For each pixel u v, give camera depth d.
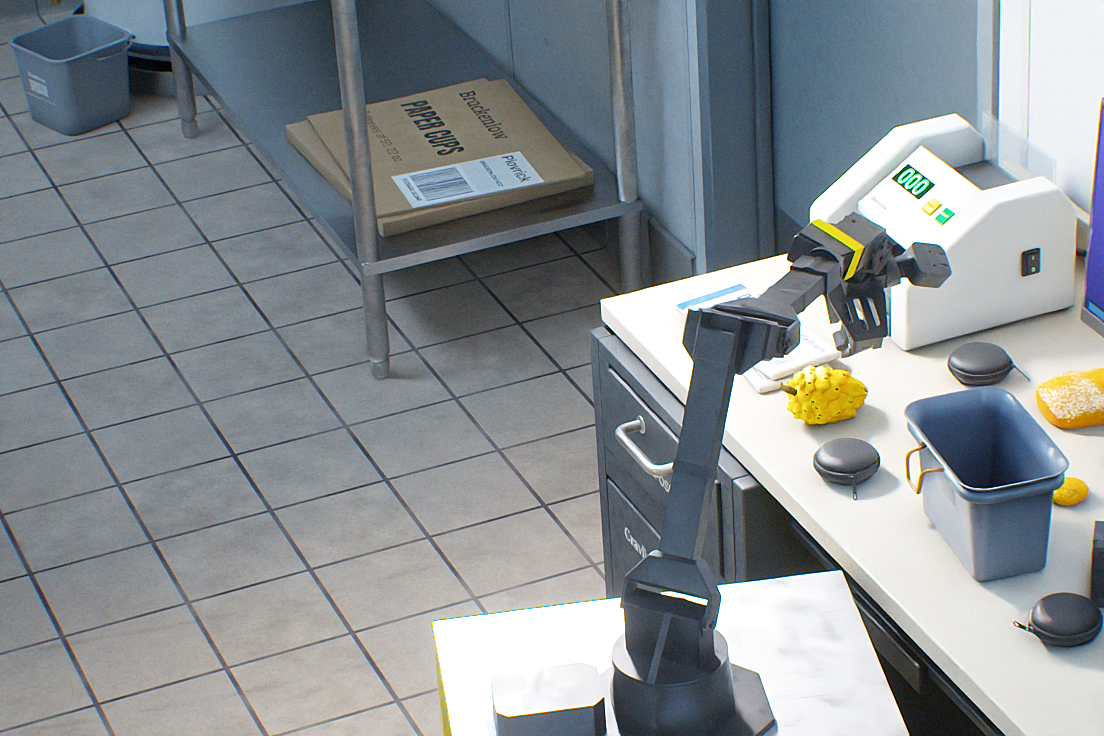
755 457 3.607
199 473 5.130
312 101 5.893
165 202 6.088
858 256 3.325
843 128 4.938
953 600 3.311
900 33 4.659
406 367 5.418
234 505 5.030
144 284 5.770
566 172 5.449
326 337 5.536
